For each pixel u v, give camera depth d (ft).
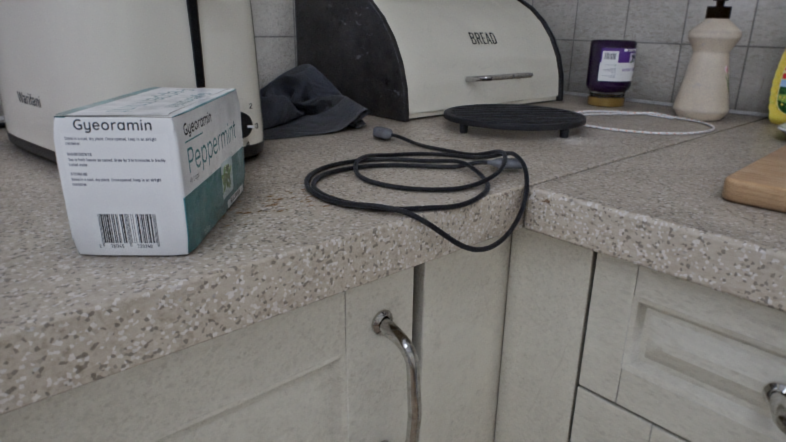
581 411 1.705
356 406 1.492
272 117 2.227
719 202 1.407
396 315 1.506
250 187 1.465
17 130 1.739
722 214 1.316
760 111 2.819
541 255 1.701
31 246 1.063
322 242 1.109
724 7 2.520
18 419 0.936
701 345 1.403
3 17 1.595
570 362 1.705
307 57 2.913
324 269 1.125
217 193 1.188
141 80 1.410
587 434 1.706
